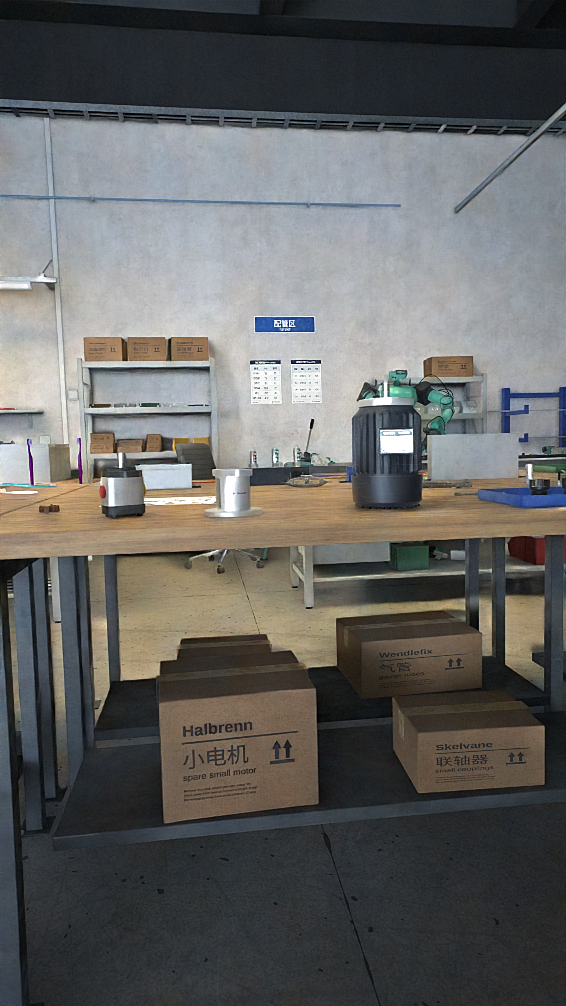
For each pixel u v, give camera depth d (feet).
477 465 6.976
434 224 21.437
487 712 5.159
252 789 4.653
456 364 20.562
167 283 20.521
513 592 13.935
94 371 20.286
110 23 19.576
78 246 20.102
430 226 21.425
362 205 20.906
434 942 4.273
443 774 4.872
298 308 21.100
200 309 20.713
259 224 20.730
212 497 5.317
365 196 21.079
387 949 4.223
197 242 20.535
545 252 21.988
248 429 21.215
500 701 5.370
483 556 14.964
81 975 4.089
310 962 4.133
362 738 5.792
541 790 4.881
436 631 6.928
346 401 21.548
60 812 5.903
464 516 3.593
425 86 21.037
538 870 4.956
